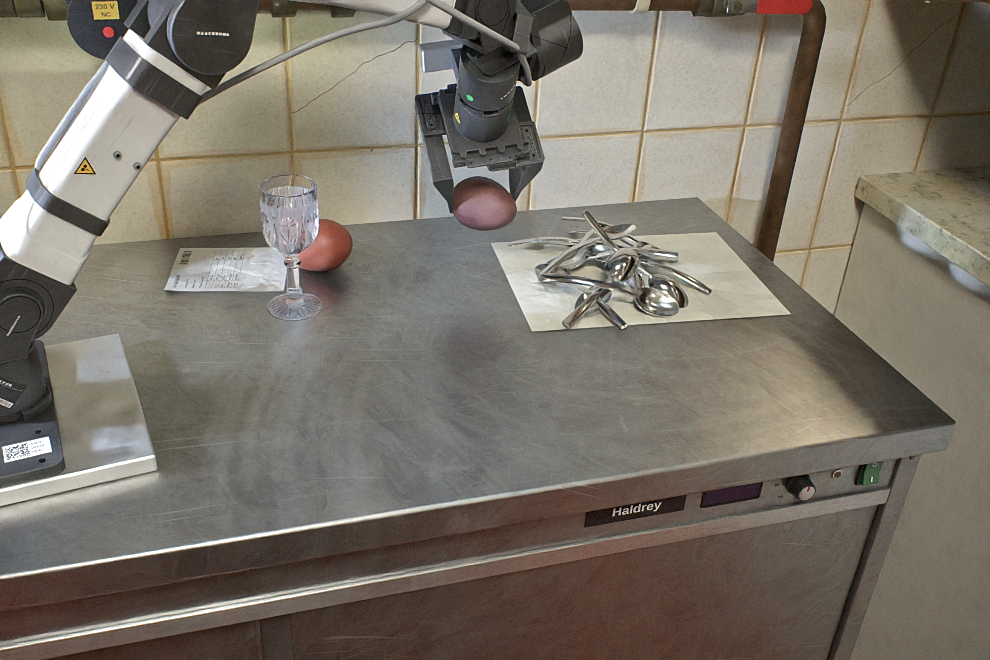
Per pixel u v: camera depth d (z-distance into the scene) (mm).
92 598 772
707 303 1105
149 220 1172
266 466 826
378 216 1257
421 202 1265
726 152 1363
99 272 1095
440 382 946
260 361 960
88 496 783
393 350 990
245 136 1155
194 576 757
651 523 919
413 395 925
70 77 1066
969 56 1401
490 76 910
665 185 1361
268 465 827
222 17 738
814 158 1413
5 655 771
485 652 949
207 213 1189
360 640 889
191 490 795
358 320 1036
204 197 1178
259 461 831
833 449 902
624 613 981
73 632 784
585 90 1253
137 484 798
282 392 918
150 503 779
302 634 864
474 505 806
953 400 1338
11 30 1026
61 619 774
